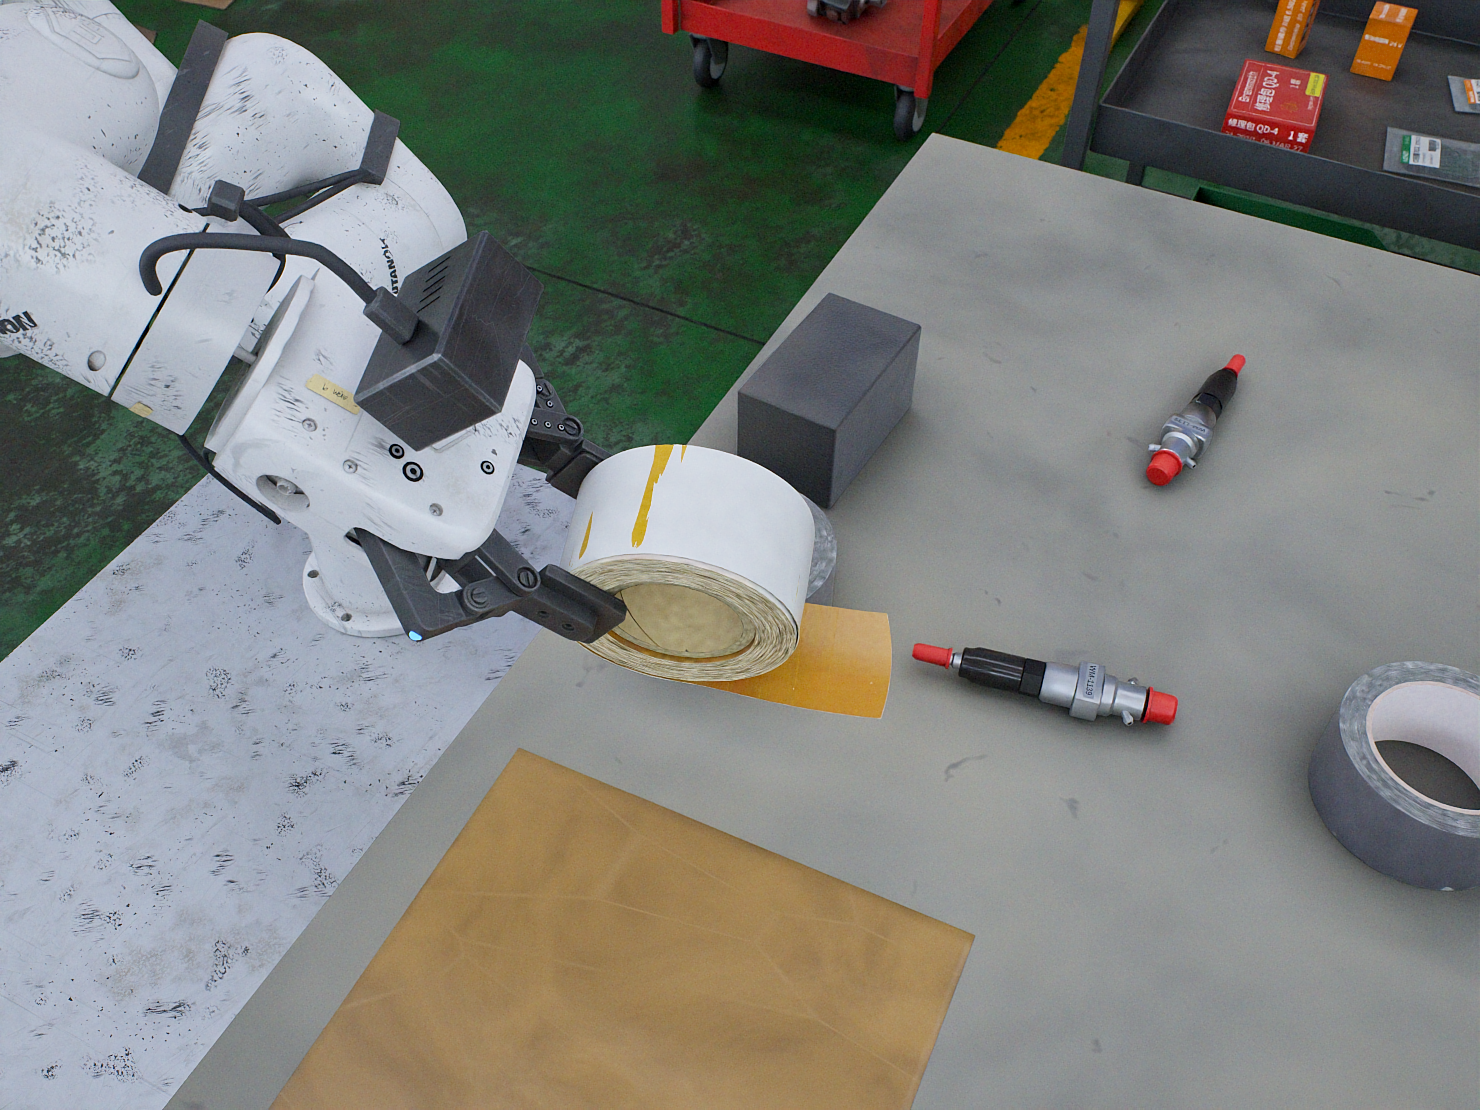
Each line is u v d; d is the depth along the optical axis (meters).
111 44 0.526
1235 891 0.686
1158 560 0.839
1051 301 1.017
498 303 0.484
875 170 2.244
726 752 0.740
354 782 0.933
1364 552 0.846
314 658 1.006
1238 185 1.381
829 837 0.705
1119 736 0.750
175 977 0.836
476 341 0.469
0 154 0.448
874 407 0.863
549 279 2.032
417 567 0.516
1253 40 1.594
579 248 2.087
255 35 0.865
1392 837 0.674
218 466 0.504
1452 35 1.596
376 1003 0.642
